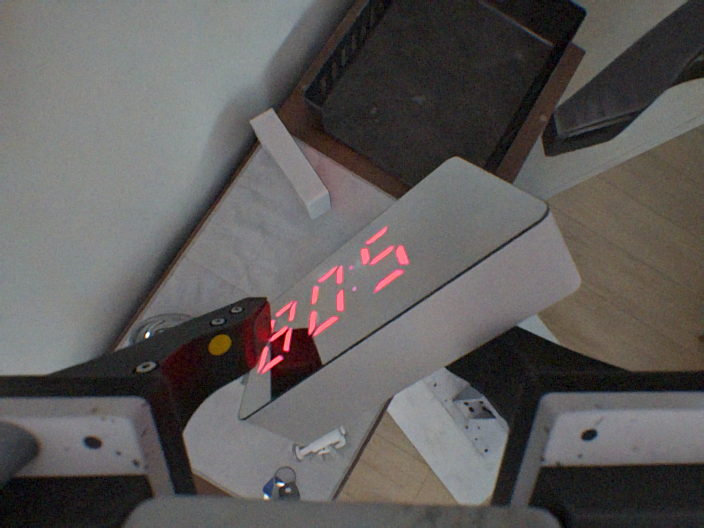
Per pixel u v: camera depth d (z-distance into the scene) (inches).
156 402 1.99
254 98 13.70
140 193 10.81
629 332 48.34
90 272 10.74
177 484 2.25
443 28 15.94
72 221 9.07
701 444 2.00
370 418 13.74
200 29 9.39
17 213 7.62
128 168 9.80
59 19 6.33
